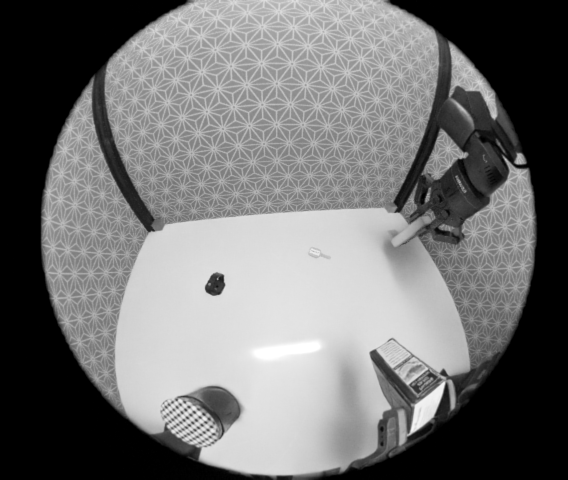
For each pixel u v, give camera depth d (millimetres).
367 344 206
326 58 159
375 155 321
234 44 123
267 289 279
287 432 102
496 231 123
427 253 340
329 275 303
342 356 196
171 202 335
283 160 313
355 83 195
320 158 319
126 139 181
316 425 111
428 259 326
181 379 144
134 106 140
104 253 182
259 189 359
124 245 252
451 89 124
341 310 253
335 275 303
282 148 292
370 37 108
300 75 185
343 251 344
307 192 386
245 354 196
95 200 156
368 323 233
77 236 104
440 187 158
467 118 60
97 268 154
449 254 266
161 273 278
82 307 82
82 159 92
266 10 70
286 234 374
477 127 53
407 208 419
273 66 168
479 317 134
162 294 246
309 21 96
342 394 150
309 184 369
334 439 84
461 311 198
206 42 104
